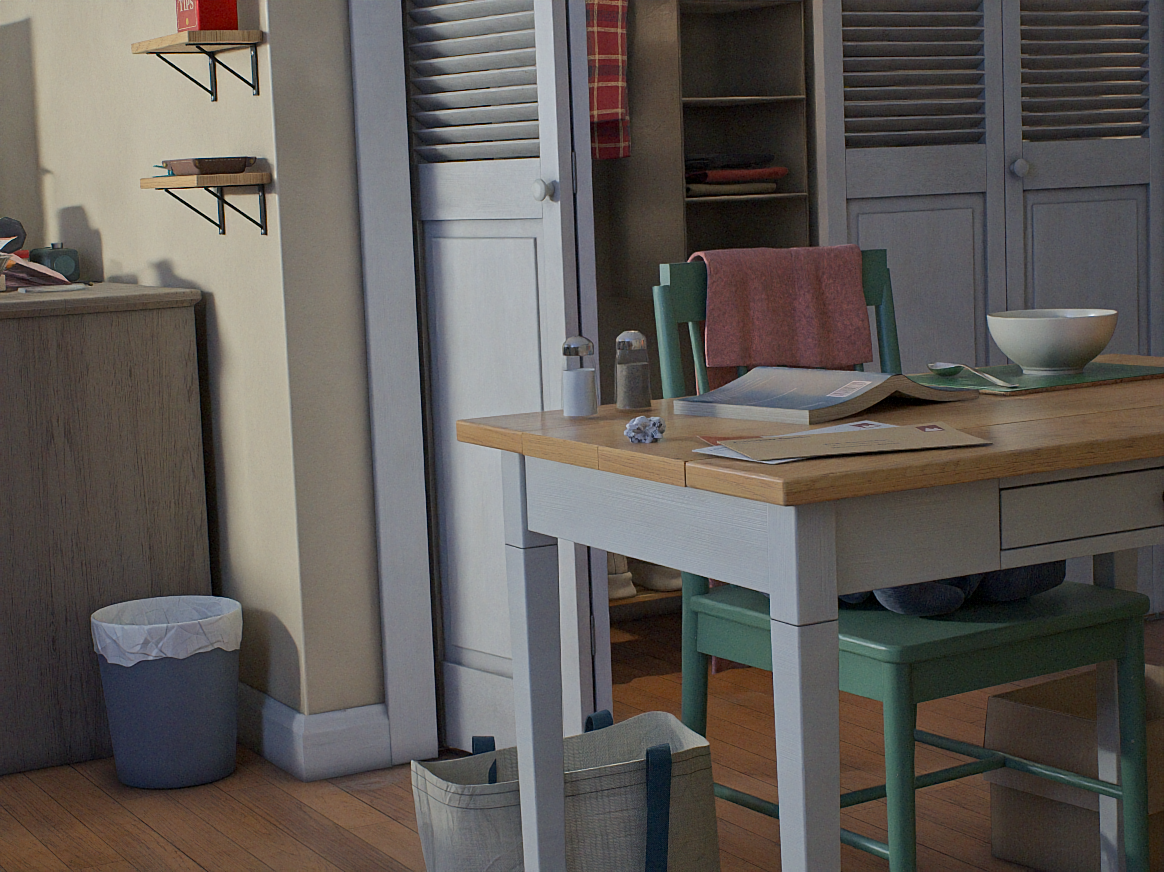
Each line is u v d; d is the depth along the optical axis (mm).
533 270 3434
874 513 1882
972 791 3412
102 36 4249
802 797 1868
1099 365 2563
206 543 3883
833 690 1870
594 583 3453
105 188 4327
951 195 4247
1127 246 4480
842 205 4108
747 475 1828
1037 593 2644
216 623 3591
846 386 2232
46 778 3705
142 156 4103
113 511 3793
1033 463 1913
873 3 4113
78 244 4528
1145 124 4470
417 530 3674
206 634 3578
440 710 3766
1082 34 4381
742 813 3345
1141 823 2672
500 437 2227
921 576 1914
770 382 2310
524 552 2285
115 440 3783
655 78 4335
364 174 3569
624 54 4345
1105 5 4402
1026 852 3035
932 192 4212
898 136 4165
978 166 4262
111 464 3784
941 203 4237
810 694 1859
